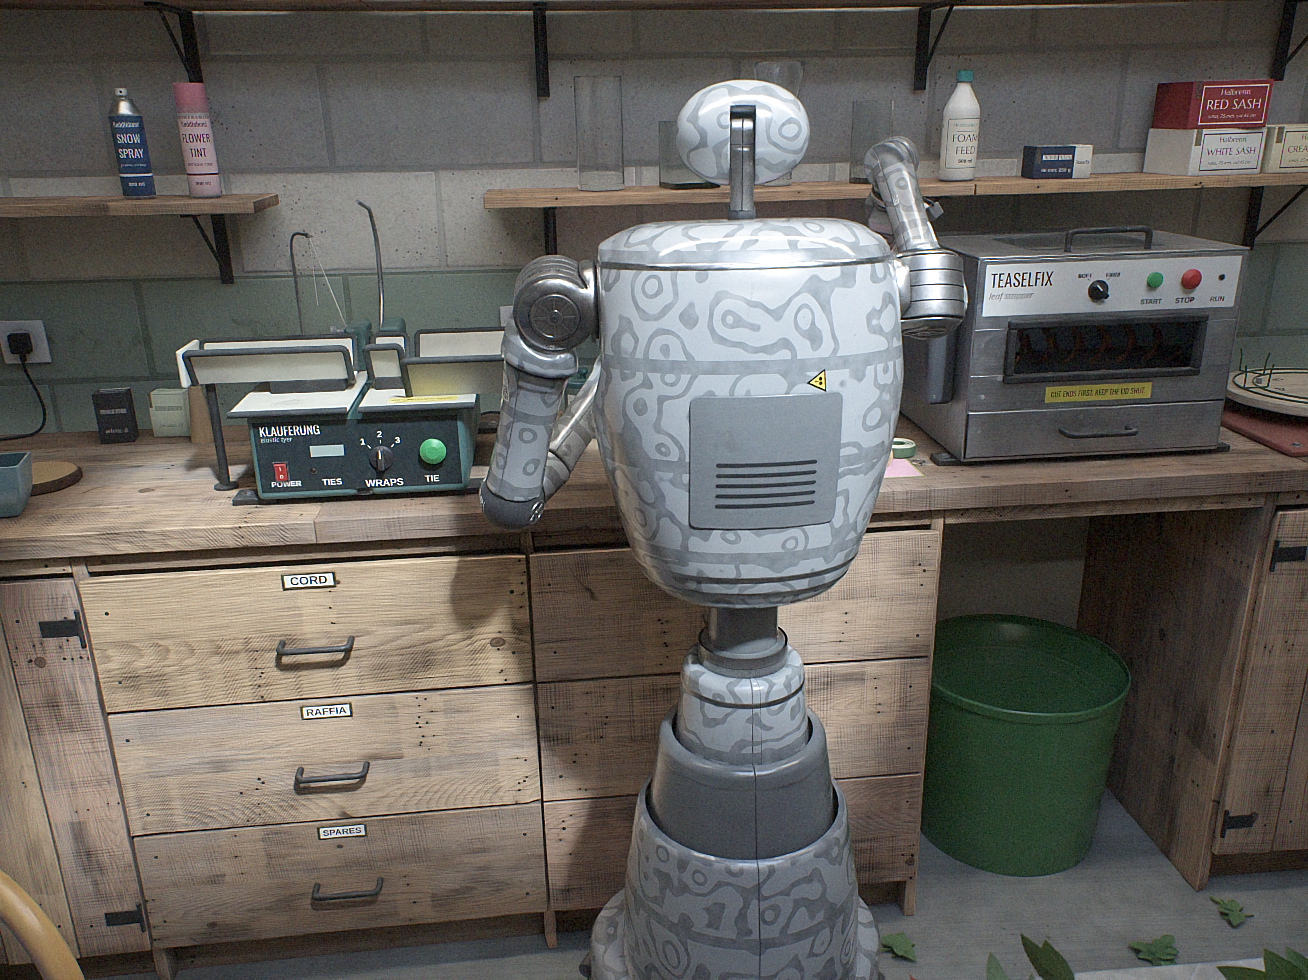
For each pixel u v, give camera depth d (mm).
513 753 1897
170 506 1790
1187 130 2103
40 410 2218
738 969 1498
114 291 2159
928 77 2191
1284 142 2114
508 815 1938
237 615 1756
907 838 2052
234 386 2245
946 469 1907
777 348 1218
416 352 1926
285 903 1948
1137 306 1846
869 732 1964
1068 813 2191
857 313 1245
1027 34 2185
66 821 1845
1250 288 2418
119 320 2178
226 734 1824
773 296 1211
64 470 1913
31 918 1322
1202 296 1852
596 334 1384
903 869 2075
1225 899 2178
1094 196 2308
